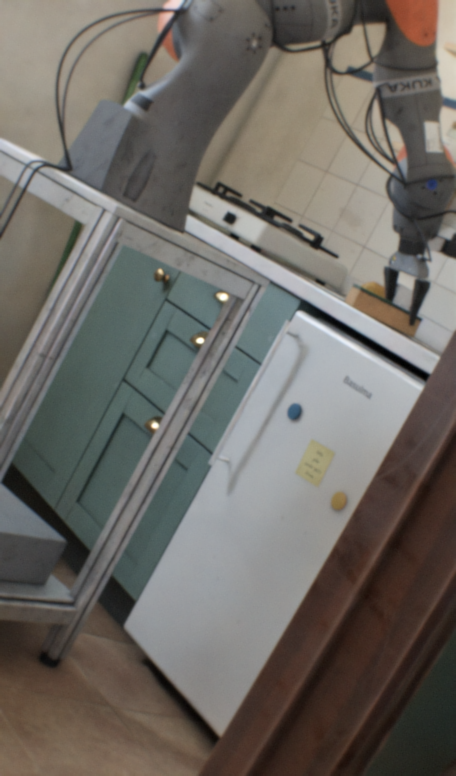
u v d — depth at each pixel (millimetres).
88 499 2945
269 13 2225
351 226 3412
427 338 3059
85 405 3074
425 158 2363
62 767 2000
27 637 2461
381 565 944
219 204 3129
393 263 2536
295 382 2516
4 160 2103
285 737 958
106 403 2997
